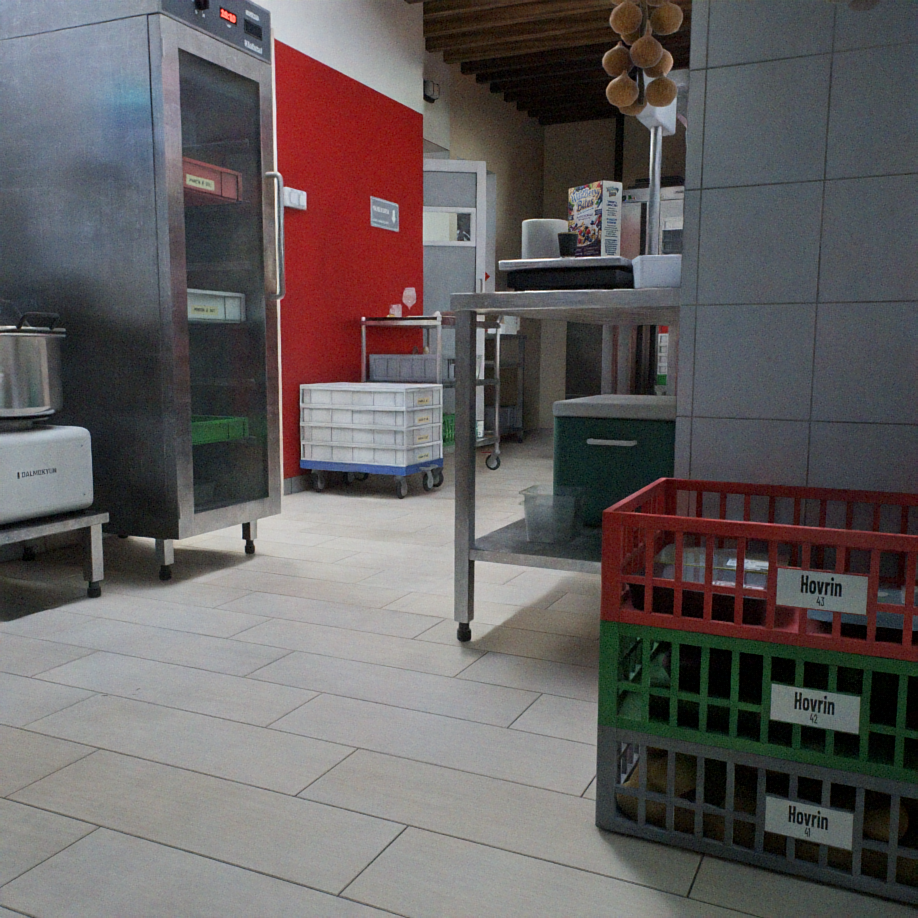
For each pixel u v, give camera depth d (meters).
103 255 2.782
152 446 2.784
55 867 1.292
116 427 2.837
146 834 1.378
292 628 2.385
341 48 4.783
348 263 4.957
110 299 2.789
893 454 1.538
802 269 1.566
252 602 2.627
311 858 1.313
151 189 2.676
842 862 1.264
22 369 2.389
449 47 6.142
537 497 4.539
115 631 2.355
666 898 1.225
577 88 7.177
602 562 1.333
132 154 2.691
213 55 2.802
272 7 4.255
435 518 3.954
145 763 1.610
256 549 3.321
